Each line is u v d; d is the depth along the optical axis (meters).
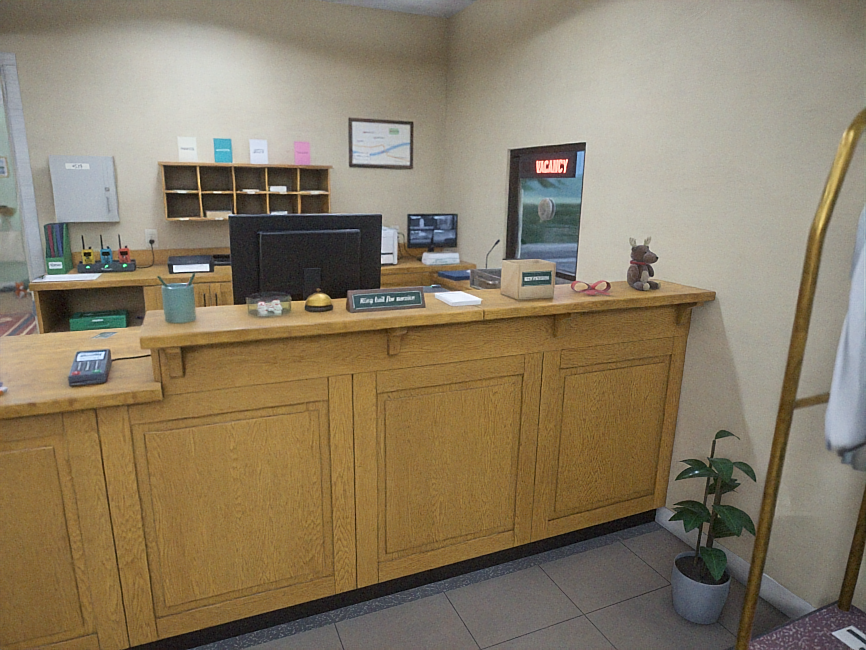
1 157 7.234
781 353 1.920
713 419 2.202
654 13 2.302
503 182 3.507
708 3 2.065
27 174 3.264
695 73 2.145
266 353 1.619
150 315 1.600
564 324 1.981
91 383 1.487
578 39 2.749
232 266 1.815
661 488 2.429
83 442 1.484
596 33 2.628
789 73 1.813
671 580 1.984
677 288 2.185
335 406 1.744
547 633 1.879
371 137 3.994
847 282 1.704
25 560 1.494
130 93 3.379
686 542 2.368
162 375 1.521
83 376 1.475
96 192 3.350
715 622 1.934
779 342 1.924
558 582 2.126
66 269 3.251
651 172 2.392
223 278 3.285
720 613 1.926
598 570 2.196
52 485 1.479
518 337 1.950
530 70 3.142
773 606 2.011
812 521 1.864
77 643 1.597
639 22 2.380
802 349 1.278
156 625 1.678
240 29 3.531
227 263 3.669
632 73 2.443
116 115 3.377
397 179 4.153
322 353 1.685
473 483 2.024
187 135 3.551
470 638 1.854
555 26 2.904
